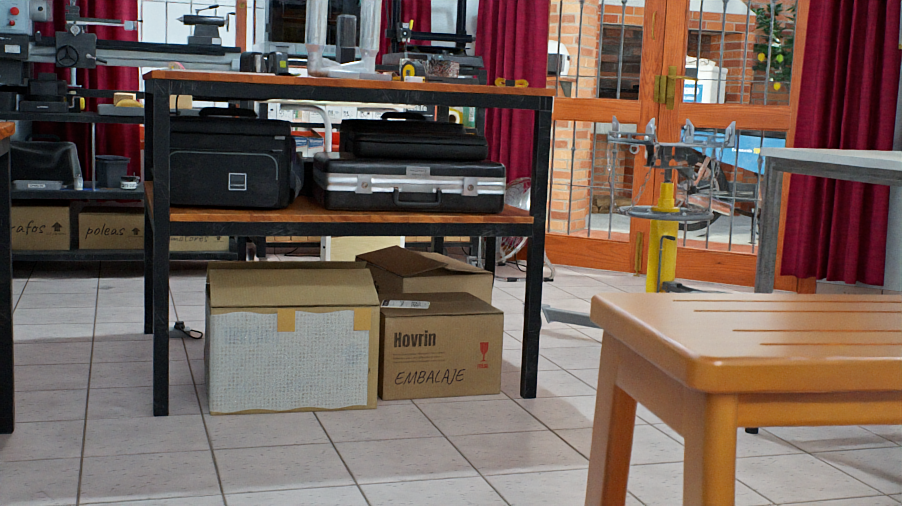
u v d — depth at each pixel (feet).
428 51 17.734
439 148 10.107
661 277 12.378
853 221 16.064
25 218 15.607
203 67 16.397
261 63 11.055
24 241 15.652
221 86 9.046
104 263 17.181
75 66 15.643
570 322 13.075
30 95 15.238
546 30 18.198
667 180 12.343
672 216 11.883
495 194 10.078
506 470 8.315
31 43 15.617
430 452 8.663
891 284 16.381
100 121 15.427
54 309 13.528
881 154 8.689
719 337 2.833
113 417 9.228
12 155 15.857
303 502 7.490
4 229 8.429
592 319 3.383
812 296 3.535
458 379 10.291
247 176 9.461
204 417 9.342
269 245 16.366
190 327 12.834
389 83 9.457
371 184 9.804
